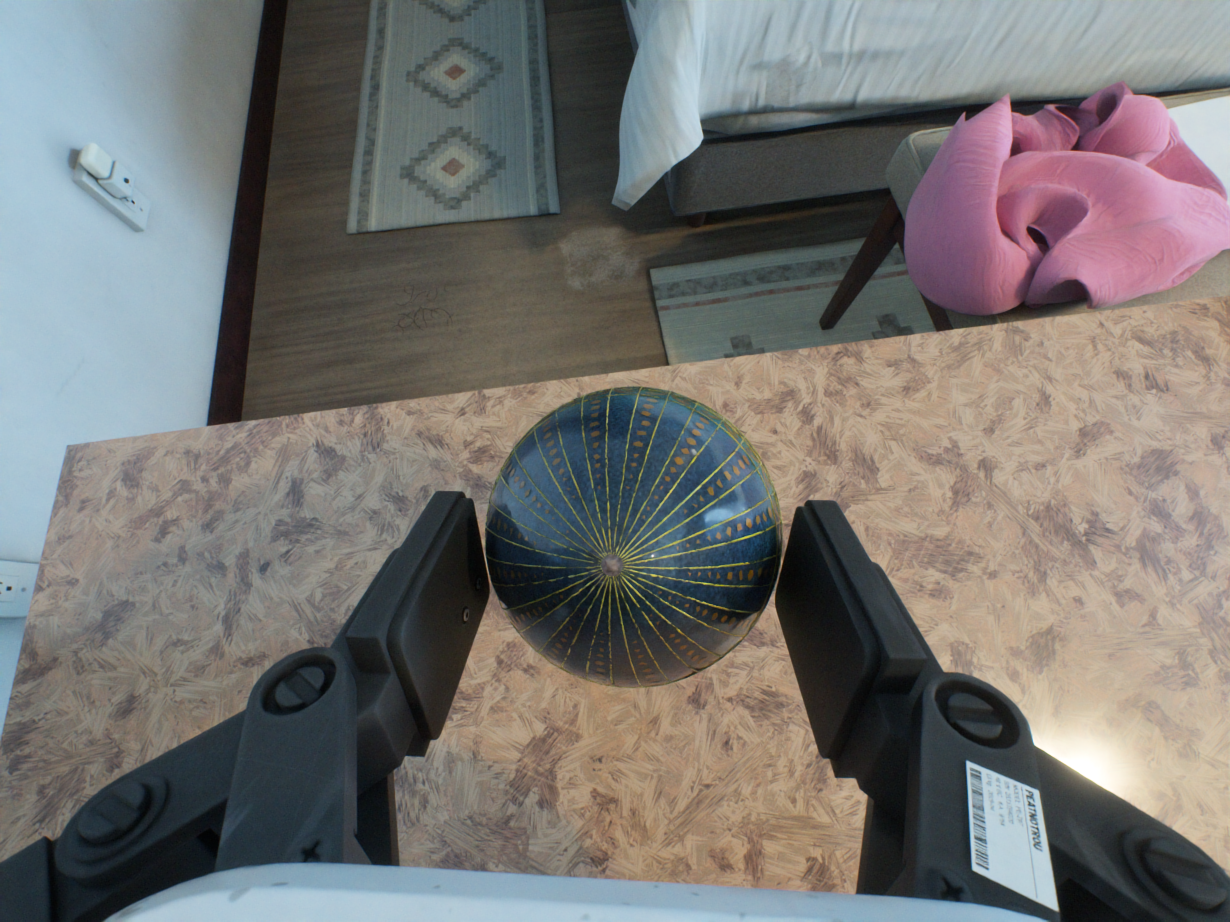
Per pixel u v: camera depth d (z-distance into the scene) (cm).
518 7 151.9
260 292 122.2
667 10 68.7
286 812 5.3
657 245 122.7
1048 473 29.5
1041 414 30.7
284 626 28.1
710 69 76.3
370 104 140.4
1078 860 5.3
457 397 32.4
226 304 111.7
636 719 26.1
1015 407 30.9
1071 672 26.1
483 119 137.6
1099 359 31.8
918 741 6.0
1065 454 29.8
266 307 120.7
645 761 25.5
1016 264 56.5
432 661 8.4
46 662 27.9
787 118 86.8
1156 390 31.0
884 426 30.8
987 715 6.3
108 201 85.2
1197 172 60.2
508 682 26.8
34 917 5.1
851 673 7.3
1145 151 58.2
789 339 112.6
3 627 63.3
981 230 56.4
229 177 120.4
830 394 31.6
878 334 112.3
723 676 26.6
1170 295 60.9
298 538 29.7
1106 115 61.3
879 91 83.6
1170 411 30.5
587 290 119.2
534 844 24.5
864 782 7.3
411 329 117.3
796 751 25.4
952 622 27.1
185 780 6.1
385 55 146.9
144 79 98.5
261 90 136.9
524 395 32.2
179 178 104.3
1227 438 29.8
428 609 8.2
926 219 63.4
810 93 82.7
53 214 77.1
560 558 7.8
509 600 9.2
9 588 63.2
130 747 26.4
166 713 26.9
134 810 5.7
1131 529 28.3
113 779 25.9
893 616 7.2
